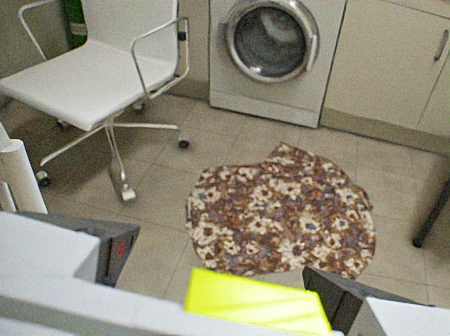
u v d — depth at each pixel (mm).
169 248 1186
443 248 1392
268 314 64
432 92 1589
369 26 1433
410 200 1573
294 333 61
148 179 1402
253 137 1717
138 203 1303
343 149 1766
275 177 1532
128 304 65
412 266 1303
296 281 1181
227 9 1467
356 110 1723
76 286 64
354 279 1220
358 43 1492
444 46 1390
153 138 1592
